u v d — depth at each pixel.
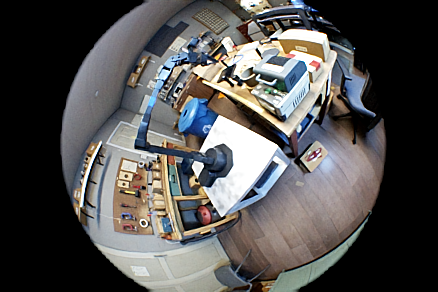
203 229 0.750
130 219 0.585
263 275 0.393
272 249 0.618
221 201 0.485
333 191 0.453
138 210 0.770
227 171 0.504
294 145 0.503
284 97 0.206
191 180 1.416
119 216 0.484
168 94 2.296
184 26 1.047
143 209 0.837
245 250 0.820
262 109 0.351
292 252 0.433
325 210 0.442
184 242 0.486
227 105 1.909
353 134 0.363
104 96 0.689
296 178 0.802
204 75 0.836
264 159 0.393
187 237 0.932
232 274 0.377
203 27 1.262
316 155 0.606
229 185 0.481
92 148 0.512
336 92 0.517
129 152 1.282
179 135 2.929
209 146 0.683
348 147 0.413
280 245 0.589
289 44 0.218
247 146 0.470
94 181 0.420
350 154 0.381
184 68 2.000
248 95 0.421
